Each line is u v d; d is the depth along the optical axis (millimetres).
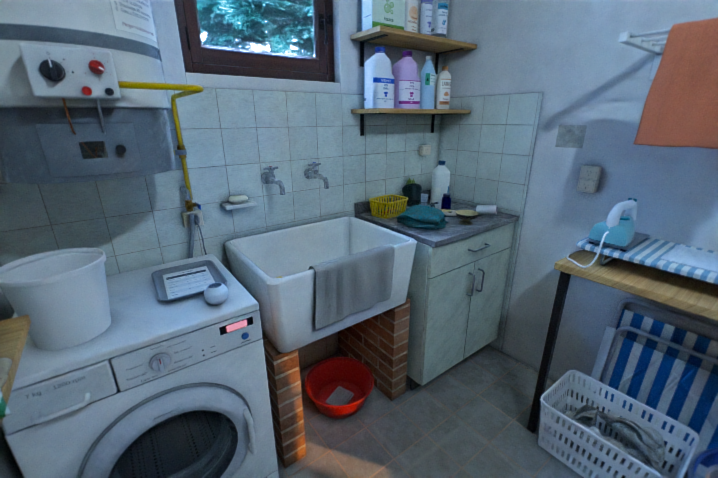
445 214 1849
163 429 1370
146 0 887
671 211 1353
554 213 1713
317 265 1206
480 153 1966
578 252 1398
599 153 1507
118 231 1269
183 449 1286
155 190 1306
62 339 830
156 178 1297
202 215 1402
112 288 1142
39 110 763
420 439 1553
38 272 897
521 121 1742
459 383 1881
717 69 919
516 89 1737
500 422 1638
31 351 831
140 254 1333
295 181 1649
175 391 956
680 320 1400
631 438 1306
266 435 1213
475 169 2014
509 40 1715
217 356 1016
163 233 1362
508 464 1439
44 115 768
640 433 1285
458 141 2068
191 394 964
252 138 1472
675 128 1009
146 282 1183
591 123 1508
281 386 1294
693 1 1191
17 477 872
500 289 1986
